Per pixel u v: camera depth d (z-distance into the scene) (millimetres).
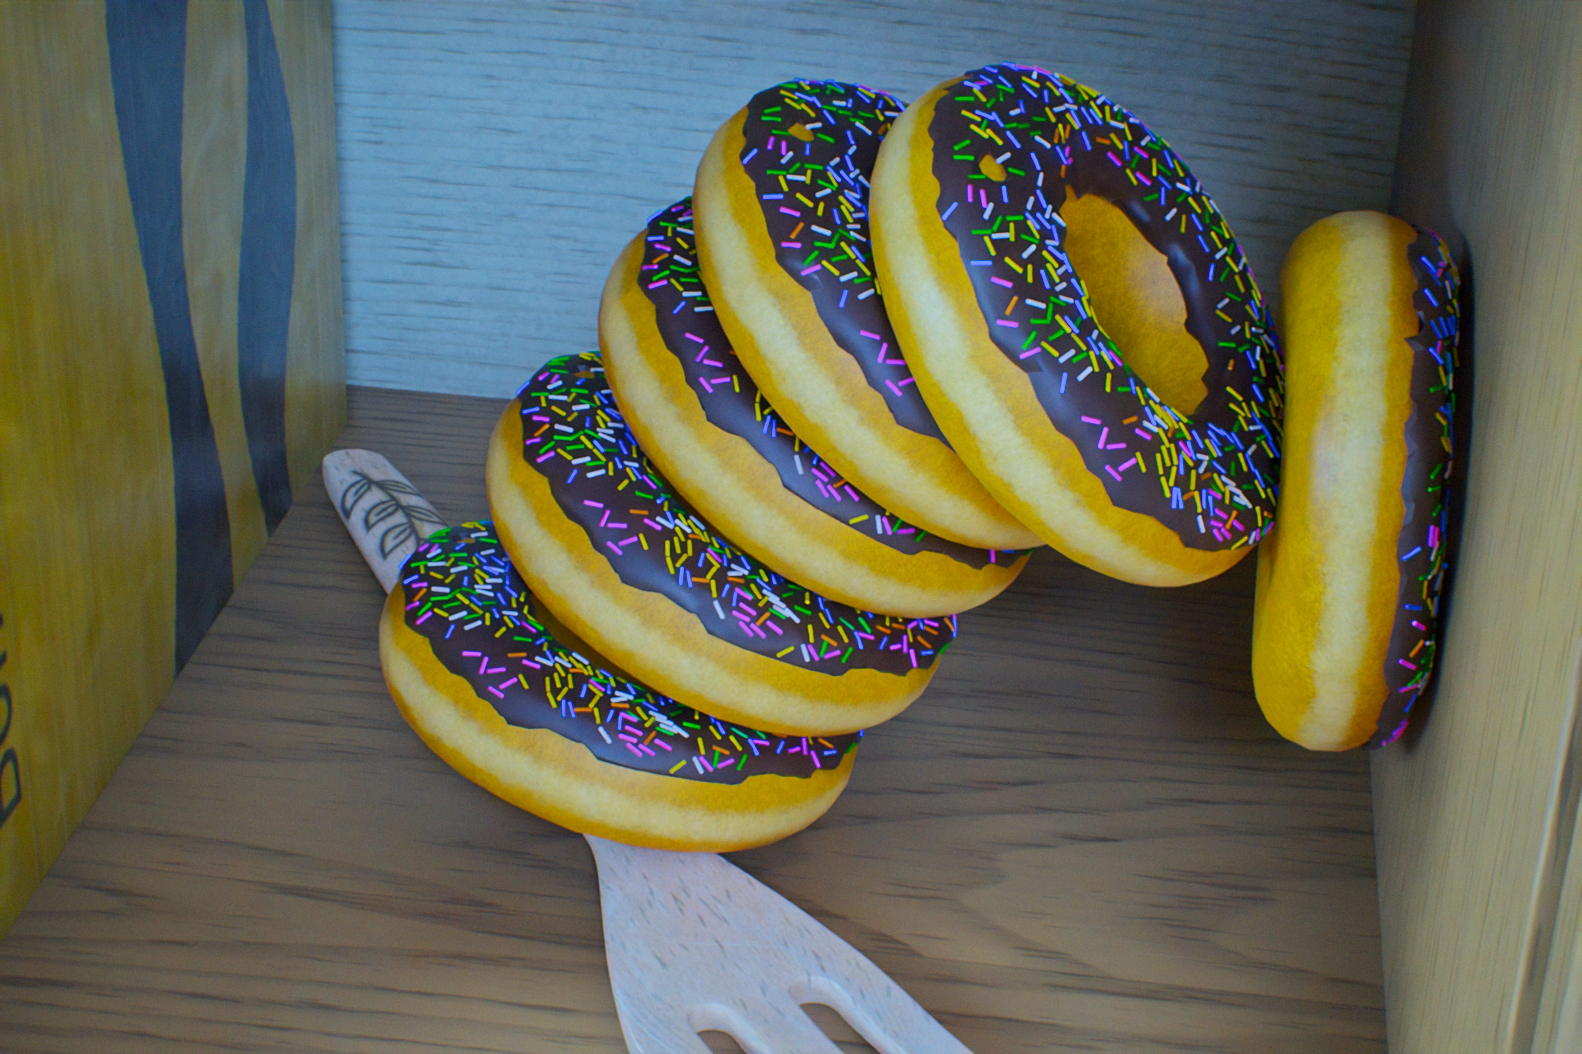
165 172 617
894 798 623
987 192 499
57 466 571
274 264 700
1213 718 658
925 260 496
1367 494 506
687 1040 535
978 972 568
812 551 548
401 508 704
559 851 601
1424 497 506
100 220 581
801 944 563
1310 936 583
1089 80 732
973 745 644
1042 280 495
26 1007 548
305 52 709
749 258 521
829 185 530
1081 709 659
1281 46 721
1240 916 589
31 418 555
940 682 668
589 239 772
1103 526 501
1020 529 536
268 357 703
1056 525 502
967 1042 548
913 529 550
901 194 504
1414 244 530
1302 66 722
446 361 794
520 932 575
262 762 627
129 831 602
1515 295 471
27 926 571
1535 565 419
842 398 515
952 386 494
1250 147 734
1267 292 751
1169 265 553
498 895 586
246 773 623
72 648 589
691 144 755
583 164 762
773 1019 542
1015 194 503
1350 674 520
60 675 584
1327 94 725
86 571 593
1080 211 545
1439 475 510
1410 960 527
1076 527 501
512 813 613
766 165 527
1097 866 603
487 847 601
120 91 585
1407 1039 520
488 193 770
